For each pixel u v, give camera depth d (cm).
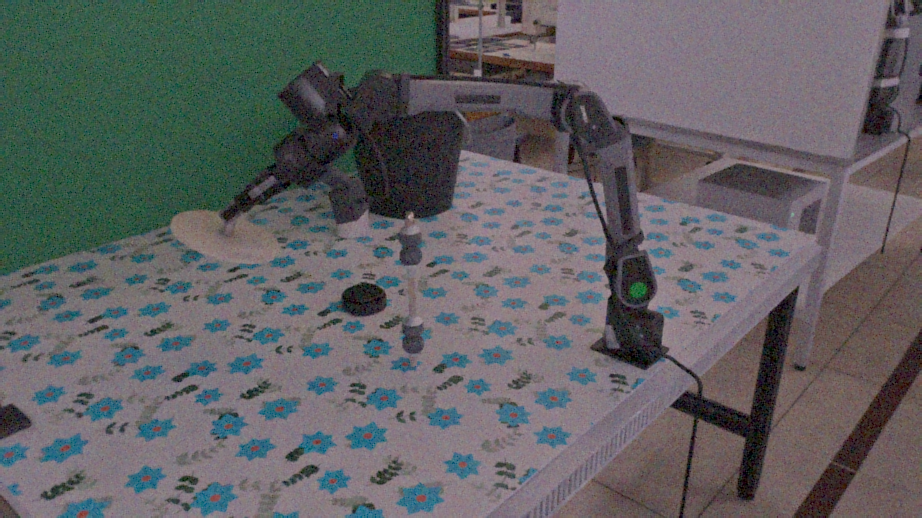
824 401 234.8
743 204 269.0
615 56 263.7
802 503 193.0
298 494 90.1
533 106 102.6
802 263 153.8
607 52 265.5
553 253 156.9
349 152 204.9
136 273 146.6
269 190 104.3
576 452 98.1
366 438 100.0
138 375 113.5
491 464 95.3
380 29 201.6
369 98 99.5
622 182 108.1
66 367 115.4
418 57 215.1
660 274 147.8
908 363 255.5
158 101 160.2
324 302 135.9
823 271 235.4
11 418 101.5
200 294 138.5
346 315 131.4
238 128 176.7
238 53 171.5
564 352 120.5
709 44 238.7
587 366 116.7
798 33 219.1
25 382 111.6
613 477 201.7
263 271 147.8
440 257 154.6
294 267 149.6
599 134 103.1
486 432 101.3
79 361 117.0
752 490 191.5
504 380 112.9
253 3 171.0
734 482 200.2
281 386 111.1
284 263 151.4
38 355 118.6
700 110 247.2
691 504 192.5
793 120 227.1
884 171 457.3
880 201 336.9
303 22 182.5
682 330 127.3
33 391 109.5
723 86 239.4
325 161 103.8
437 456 96.7
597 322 129.7
